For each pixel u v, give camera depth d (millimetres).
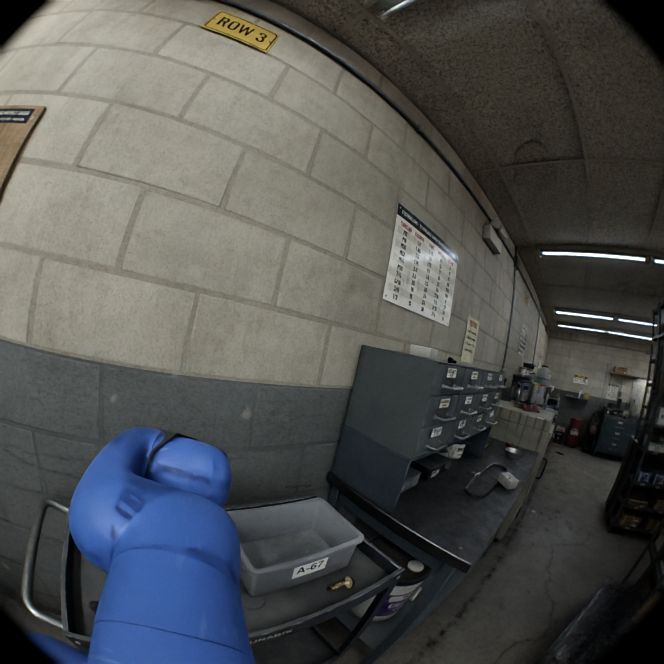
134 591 50
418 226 1050
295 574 403
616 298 2049
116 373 467
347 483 816
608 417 3118
